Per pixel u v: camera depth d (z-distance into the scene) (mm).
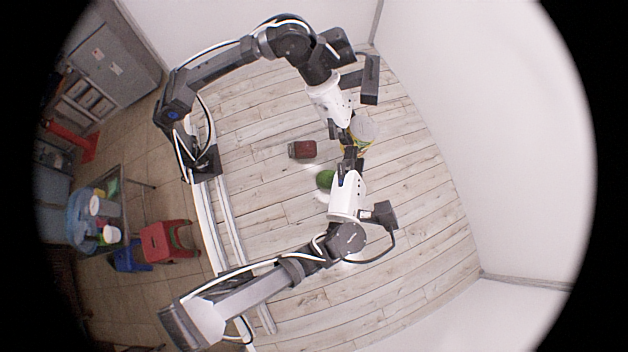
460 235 681
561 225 258
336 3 659
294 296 635
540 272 323
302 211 715
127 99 1599
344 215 415
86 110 1382
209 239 687
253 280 314
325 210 716
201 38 602
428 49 598
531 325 222
